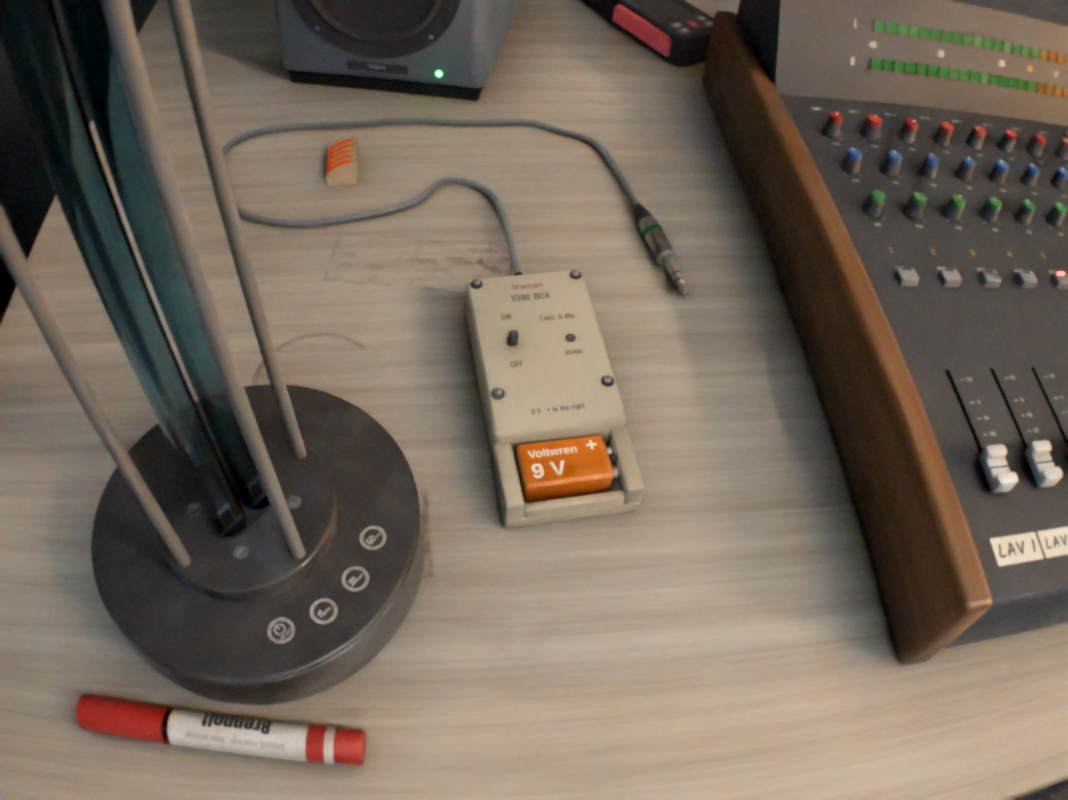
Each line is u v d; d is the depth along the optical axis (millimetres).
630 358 494
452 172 594
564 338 461
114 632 372
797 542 422
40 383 462
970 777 341
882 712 364
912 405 387
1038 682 370
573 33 729
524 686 371
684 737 358
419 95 655
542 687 371
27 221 1053
